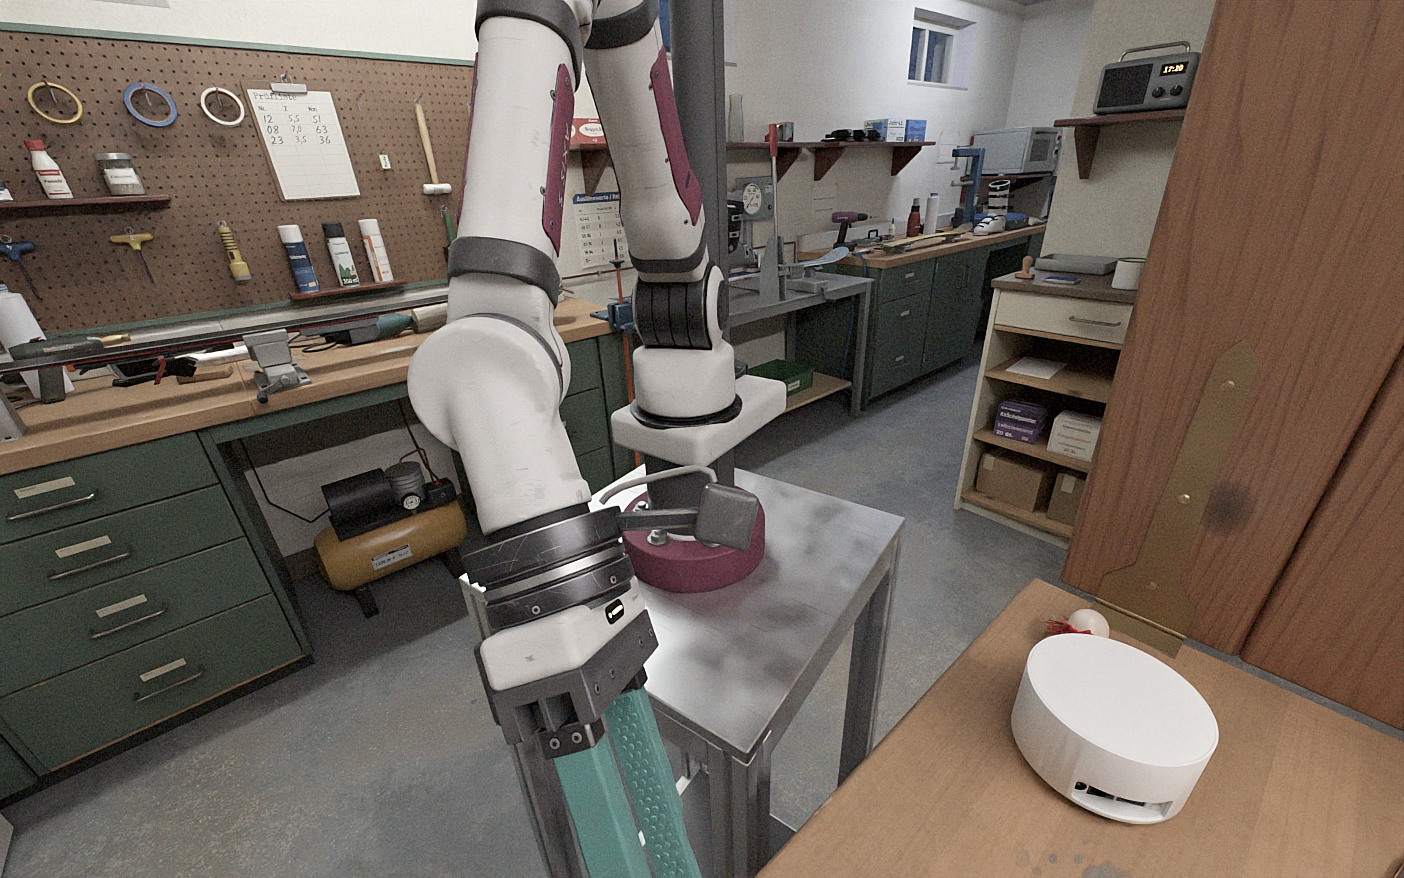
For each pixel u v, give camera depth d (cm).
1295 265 35.4
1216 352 40.1
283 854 125.9
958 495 236.8
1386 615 39.1
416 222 200.1
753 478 82.2
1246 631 46.1
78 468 123.4
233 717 159.0
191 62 153.2
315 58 169.3
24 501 119.6
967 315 383.1
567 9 25.0
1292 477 39.8
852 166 347.5
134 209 154.7
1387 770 39.0
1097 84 195.3
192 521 139.6
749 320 247.7
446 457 237.0
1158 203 193.1
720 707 47.4
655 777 25.6
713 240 60.1
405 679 168.9
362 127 181.8
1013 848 35.4
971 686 46.4
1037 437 213.4
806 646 53.1
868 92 336.2
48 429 124.2
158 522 135.3
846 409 342.3
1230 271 37.8
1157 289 41.2
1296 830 35.8
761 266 258.1
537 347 23.6
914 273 322.8
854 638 79.4
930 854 35.3
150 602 139.2
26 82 136.6
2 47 132.9
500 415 22.9
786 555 65.6
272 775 142.9
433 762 144.4
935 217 364.3
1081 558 54.1
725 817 49.8
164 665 145.1
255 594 153.7
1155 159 190.1
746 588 60.7
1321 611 41.7
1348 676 42.1
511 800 134.9
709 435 53.8
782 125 282.0
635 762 25.7
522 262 23.6
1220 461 42.5
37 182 142.4
